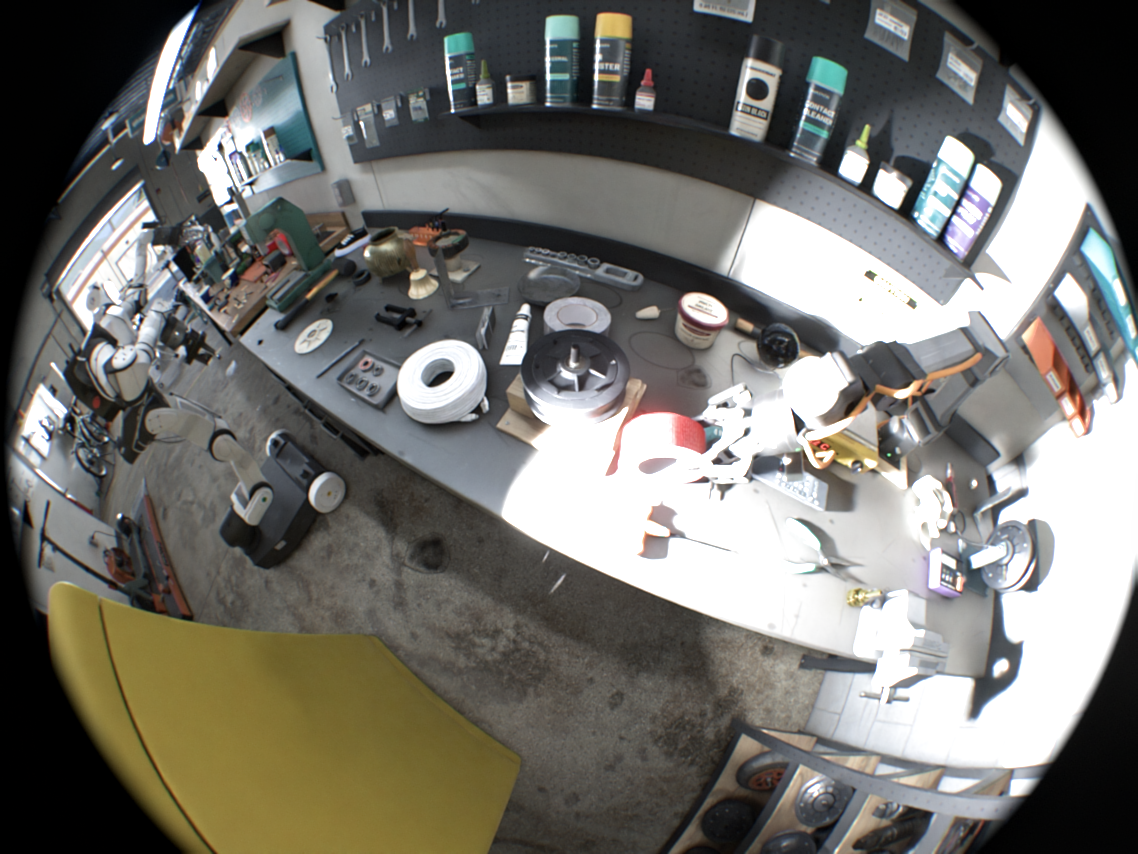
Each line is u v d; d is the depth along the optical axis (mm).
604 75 348
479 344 648
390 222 969
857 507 505
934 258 349
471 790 545
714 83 340
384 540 1315
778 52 202
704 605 434
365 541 1304
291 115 552
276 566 1182
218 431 798
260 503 1058
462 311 728
